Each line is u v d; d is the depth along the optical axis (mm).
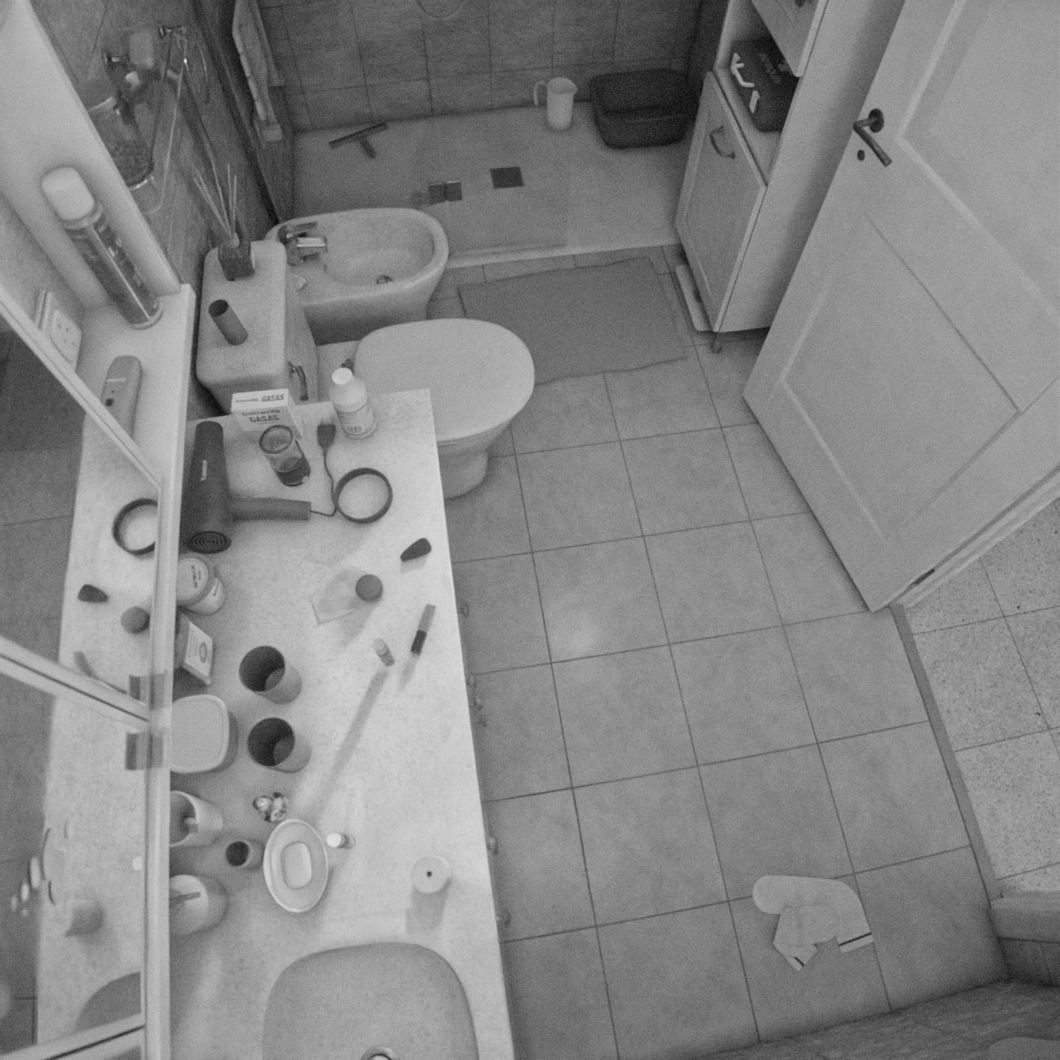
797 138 1710
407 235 2254
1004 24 1098
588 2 2676
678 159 2894
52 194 807
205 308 1539
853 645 2026
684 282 2574
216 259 1599
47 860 549
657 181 2835
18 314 627
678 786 1864
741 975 1668
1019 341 1293
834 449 1995
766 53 1905
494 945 978
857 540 2016
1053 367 1240
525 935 1710
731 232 2087
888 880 1756
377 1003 1058
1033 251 1204
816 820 1823
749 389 2327
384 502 1277
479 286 2583
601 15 2728
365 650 1162
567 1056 1595
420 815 1054
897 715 1939
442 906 1000
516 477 2259
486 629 2048
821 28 1462
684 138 2952
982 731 1916
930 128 1321
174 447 933
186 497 1202
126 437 820
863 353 1740
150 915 694
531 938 1708
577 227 2720
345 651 1161
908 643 2024
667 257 2662
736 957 1685
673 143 2938
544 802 1847
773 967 1674
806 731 1923
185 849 1028
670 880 1764
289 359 1572
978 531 1644
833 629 2047
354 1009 1054
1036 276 1219
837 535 2107
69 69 1059
